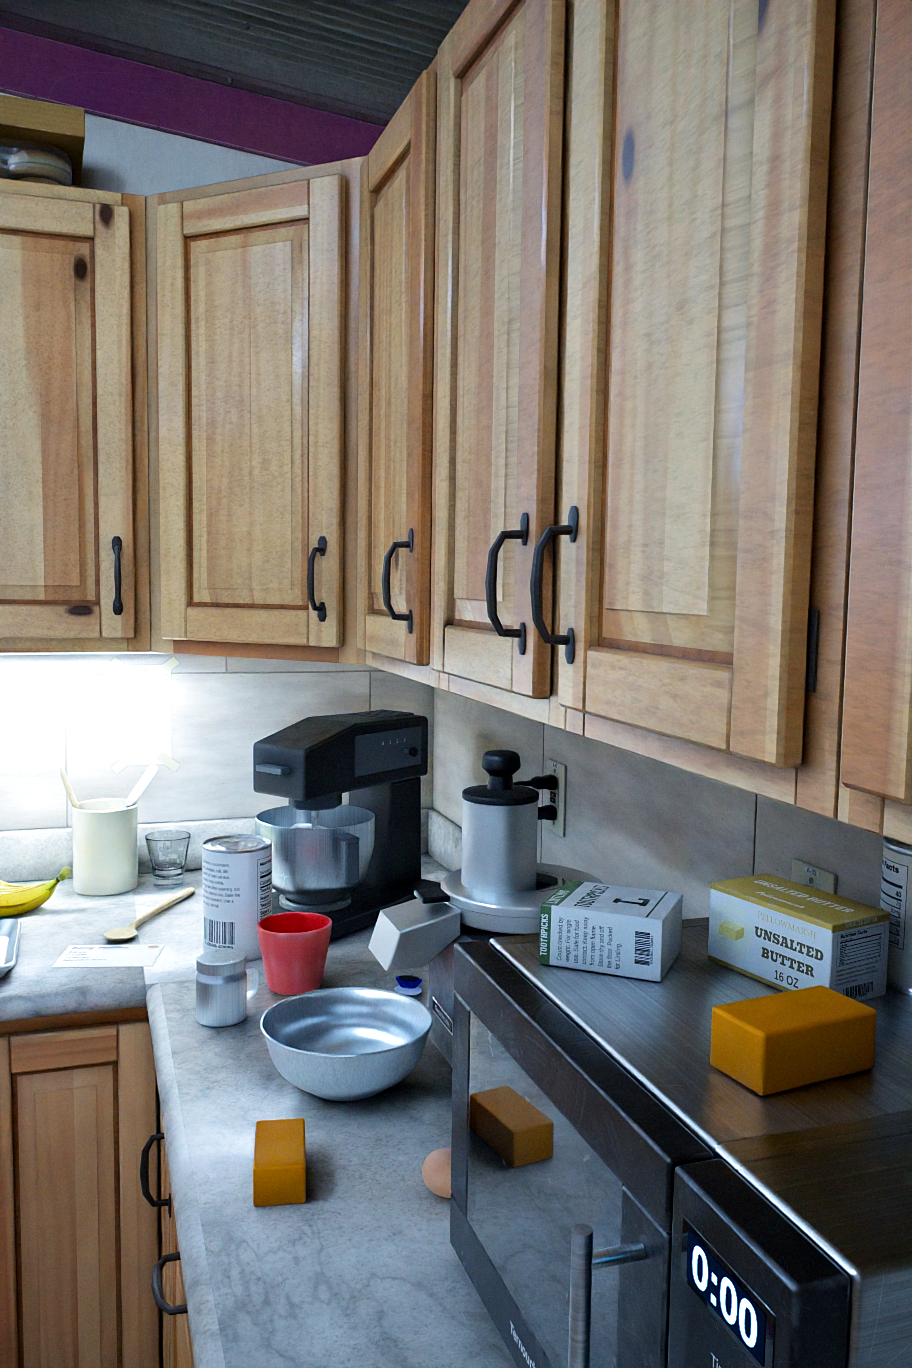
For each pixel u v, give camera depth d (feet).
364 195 5.181
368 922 6.144
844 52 2.013
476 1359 2.789
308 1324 2.910
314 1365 2.759
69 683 7.030
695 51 2.379
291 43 6.345
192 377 5.903
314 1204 3.466
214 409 5.818
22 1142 5.280
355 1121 3.999
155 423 6.084
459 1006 3.074
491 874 4.265
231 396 5.762
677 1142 2.021
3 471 5.835
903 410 1.785
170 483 5.983
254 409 5.704
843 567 2.039
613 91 2.818
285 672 7.473
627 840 5.017
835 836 3.609
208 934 5.649
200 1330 2.911
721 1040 2.288
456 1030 3.103
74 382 5.904
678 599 2.485
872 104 1.944
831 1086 2.242
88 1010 5.246
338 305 5.434
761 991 2.757
